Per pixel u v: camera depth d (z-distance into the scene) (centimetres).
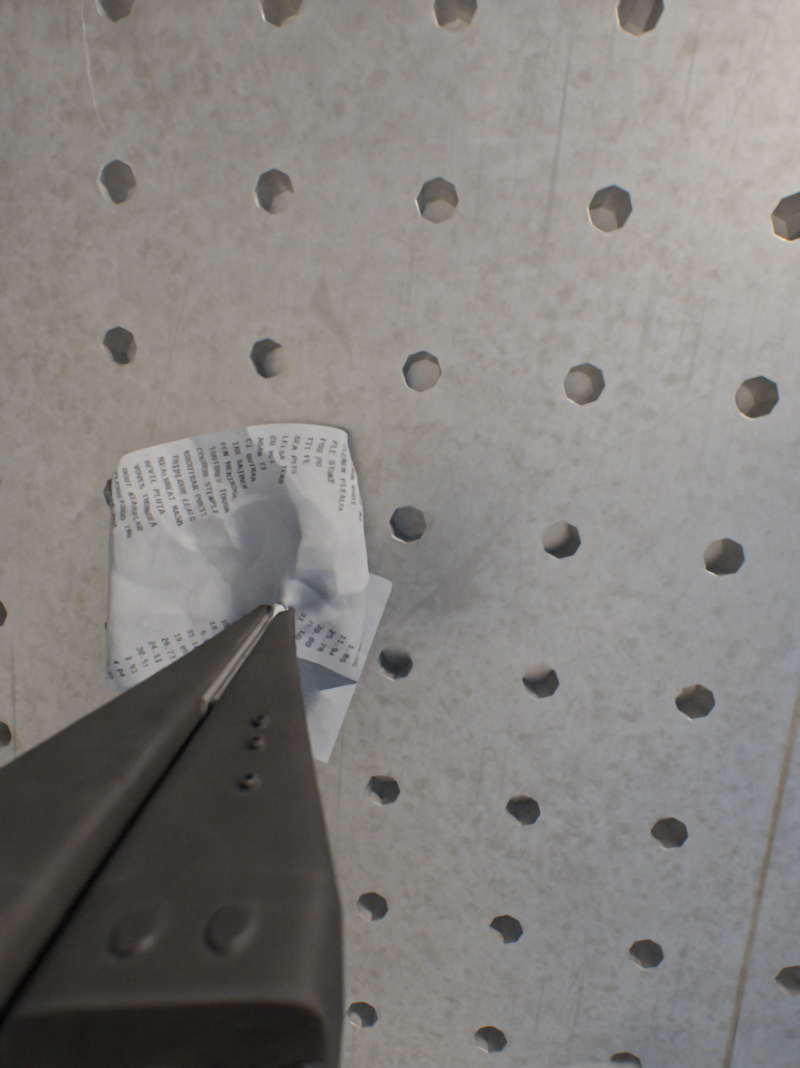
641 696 15.6
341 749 16.9
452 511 15.3
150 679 9.8
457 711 16.3
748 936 16.5
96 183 14.8
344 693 16.4
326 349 14.9
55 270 15.3
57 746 7.6
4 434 16.3
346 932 18.0
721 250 13.5
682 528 14.7
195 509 15.4
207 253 14.8
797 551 14.5
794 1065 17.1
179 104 14.2
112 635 15.2
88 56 14.2
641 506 14.7
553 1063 18.0
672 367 14.0
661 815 16.2
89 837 6.1
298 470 14.4
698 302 13.7
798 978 17.1
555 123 13.4
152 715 8.5
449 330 14.4
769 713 15.3
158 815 6.2
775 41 12.6
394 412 15.0
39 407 16.0
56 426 16.1
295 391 15.2
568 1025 17.7
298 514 14.2
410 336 14.6
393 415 15.0
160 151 14.4
